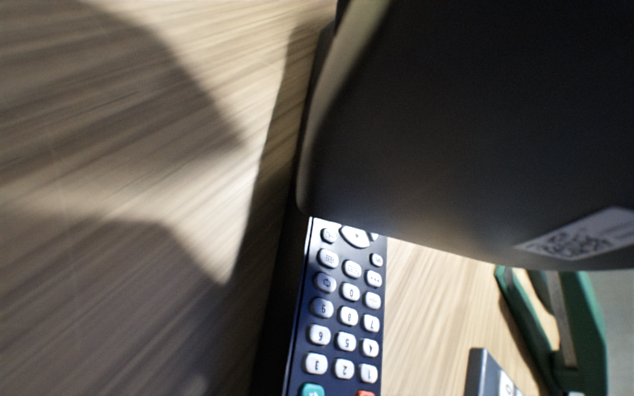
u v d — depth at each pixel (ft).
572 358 0.996
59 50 0.335
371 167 0.180
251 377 0.390
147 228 0.351
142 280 0.336
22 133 0.298
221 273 0.396
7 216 0.278
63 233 0.301
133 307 0.325
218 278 0.392
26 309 0.272
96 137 0.338
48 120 0.314
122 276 0.324
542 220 0.206
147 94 0.386
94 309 0.303
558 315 0.960
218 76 0.464
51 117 0.316
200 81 0.441
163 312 0.342
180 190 0.386
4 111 0.293
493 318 0.905
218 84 0.460
